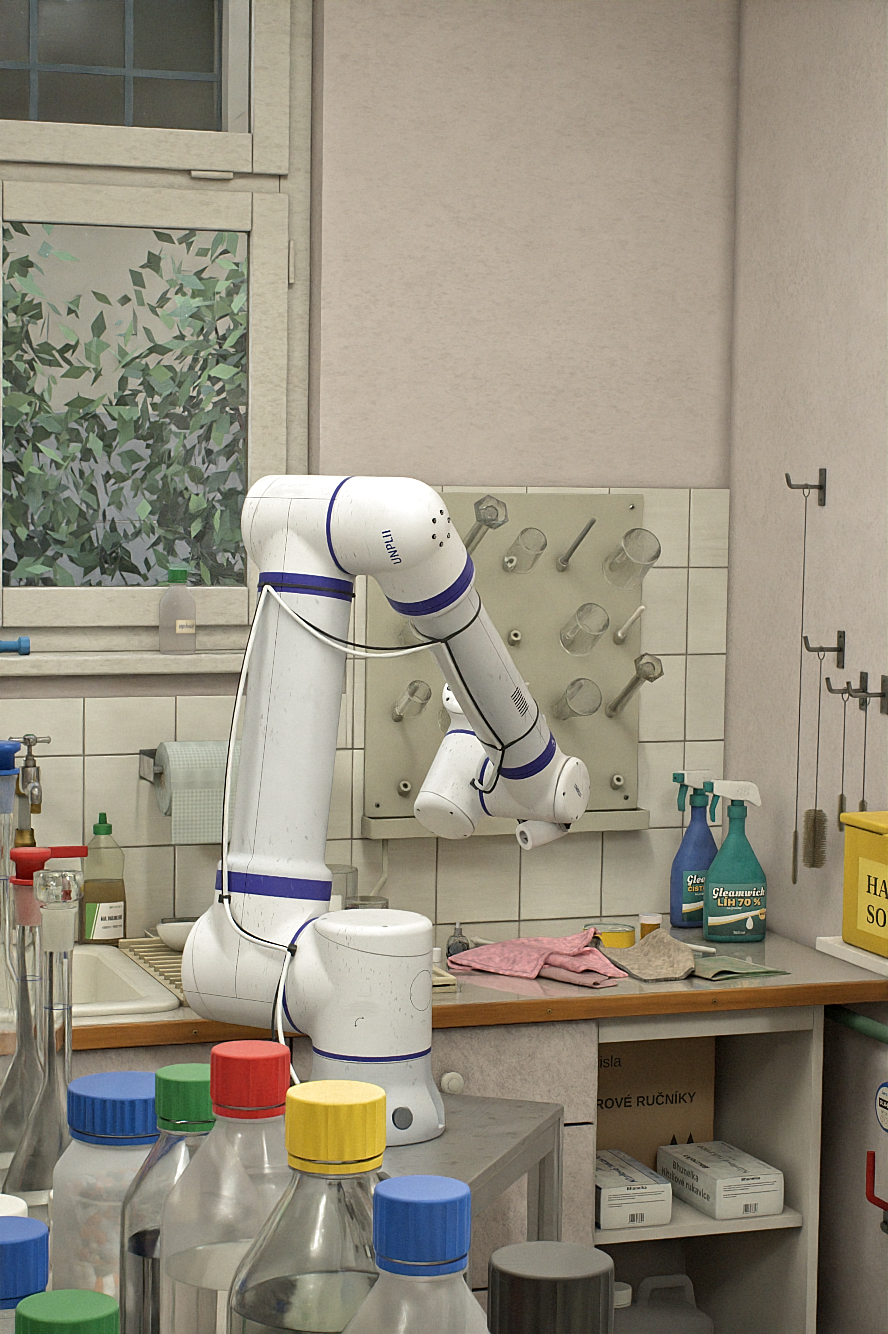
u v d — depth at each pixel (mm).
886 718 4241
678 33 4670
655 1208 4197
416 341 4558
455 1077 3980
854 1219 4364
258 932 3614
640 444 4709
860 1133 4341
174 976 4097
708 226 4718
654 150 4673
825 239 4413
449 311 4573
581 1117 4087
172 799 4335
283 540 3671
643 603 4727
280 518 3675
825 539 4426
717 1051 4561
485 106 4565
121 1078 1300
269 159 4495
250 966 3605
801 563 4508
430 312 4562
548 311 4632
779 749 4595
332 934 3534
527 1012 4019
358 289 4517
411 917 3595
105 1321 807
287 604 3659
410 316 4551
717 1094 4564
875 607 4270
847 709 4362
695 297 4721
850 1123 4372
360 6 4478
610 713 4695
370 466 4549
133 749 4445
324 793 3673
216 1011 3661
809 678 4487
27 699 4381
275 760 3643
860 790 4324
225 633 4556
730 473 4762
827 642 4424
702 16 4682
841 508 4373
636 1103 4434
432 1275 862
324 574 3665
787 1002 4162
